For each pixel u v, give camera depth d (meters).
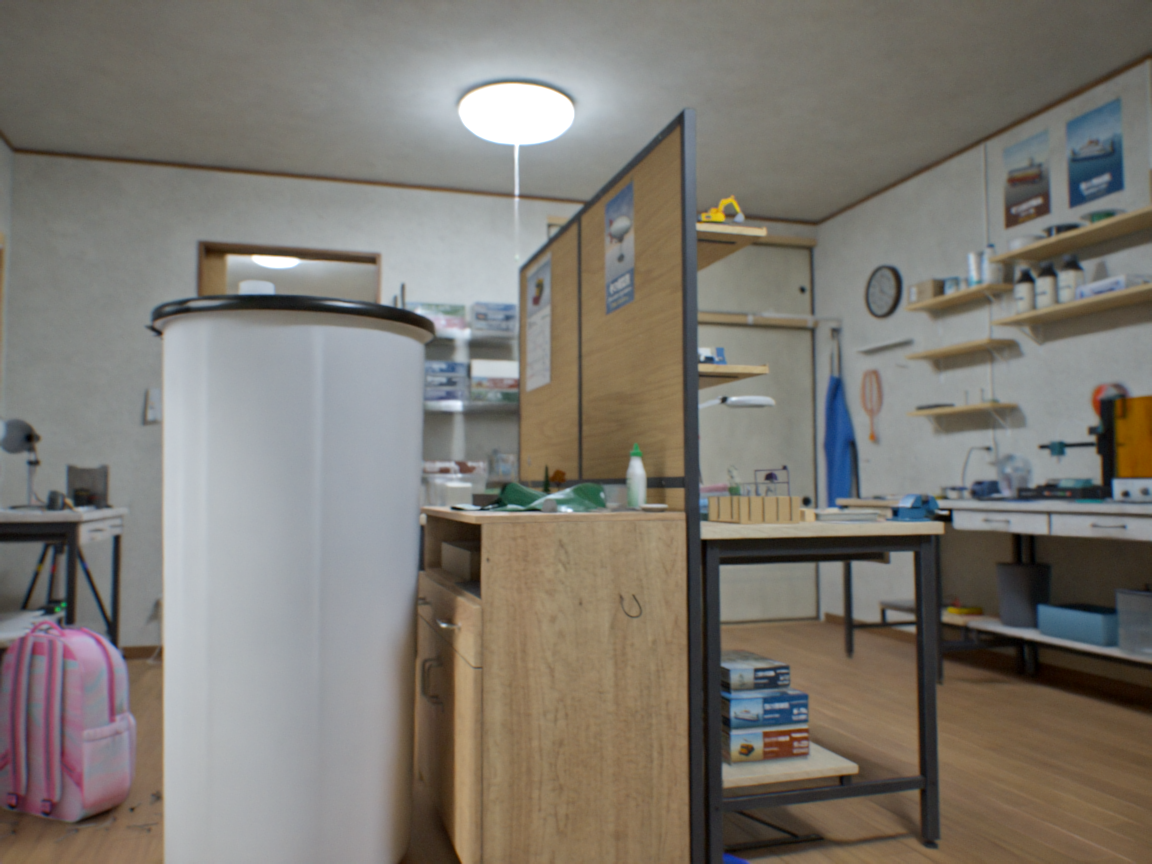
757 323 5.390
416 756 2.557
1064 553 3.743
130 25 3.158
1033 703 3.368
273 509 1.774
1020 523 3.271
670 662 1.852
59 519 3.074
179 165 4.487
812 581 5.458
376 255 4.747
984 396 4.188
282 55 3.381
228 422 1.784
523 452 3.239
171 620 1.849
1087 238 3.527
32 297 4.276
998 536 4.093
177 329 1.854
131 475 4.357
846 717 3.176
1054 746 2.814
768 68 3.502
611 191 2.374
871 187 4.905
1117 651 3.102
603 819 1.792
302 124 4.025
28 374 4.253
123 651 4.297
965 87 3.676
